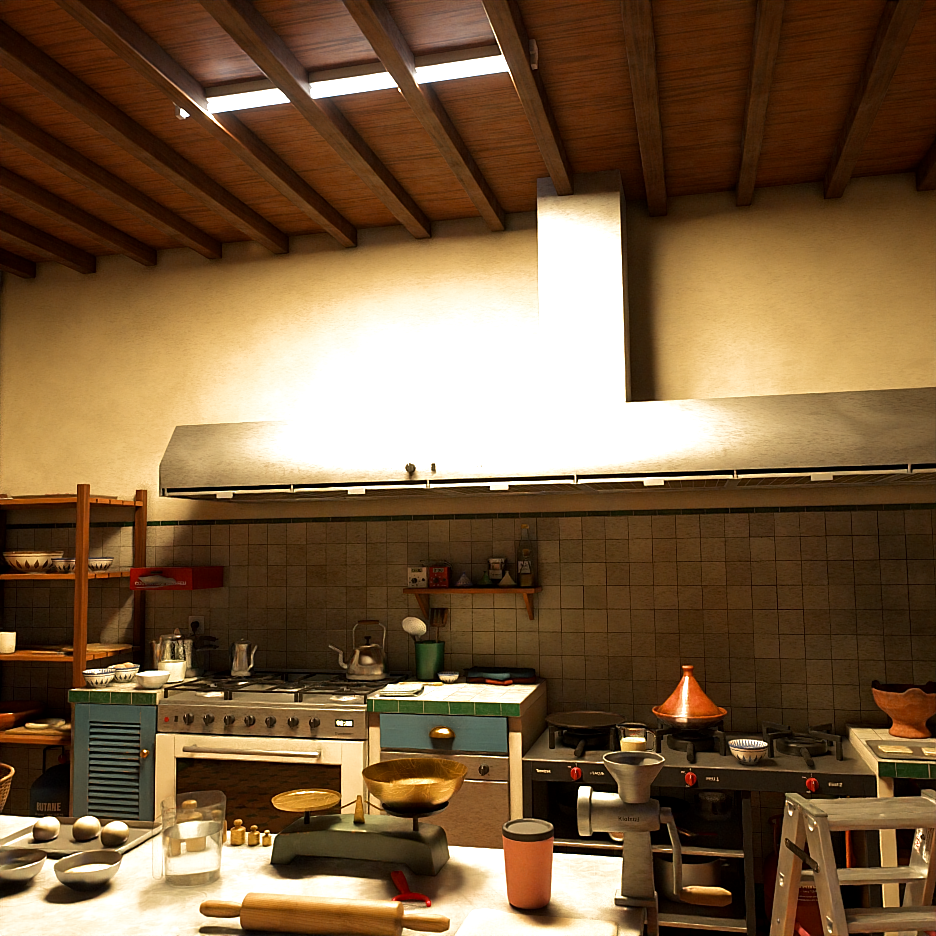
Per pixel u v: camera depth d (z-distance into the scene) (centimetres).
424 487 342.8
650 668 381.1
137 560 439.2
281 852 176.6
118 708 371.0
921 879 253.4
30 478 462.9
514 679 376.0
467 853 181.7
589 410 340.1
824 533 368.6
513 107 312.0
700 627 377.5
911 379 365.5
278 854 176.7
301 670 414.4
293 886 165.3
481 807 332.0
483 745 333.6
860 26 265.9
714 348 385.2
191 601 435.2
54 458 460.4
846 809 243.3
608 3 252.8
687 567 380.6
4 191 358.5
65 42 268.3
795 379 376.3
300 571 422.8
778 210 383.3
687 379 387.0
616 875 168.5
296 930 143.4
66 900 160.2
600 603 388.2
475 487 350.5
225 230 428.4
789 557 371.2
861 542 365.0
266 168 338.9
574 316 364.3
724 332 384.8
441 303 416.5
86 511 400.2
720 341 384.9
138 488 447.3
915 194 370.6
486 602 400.2
